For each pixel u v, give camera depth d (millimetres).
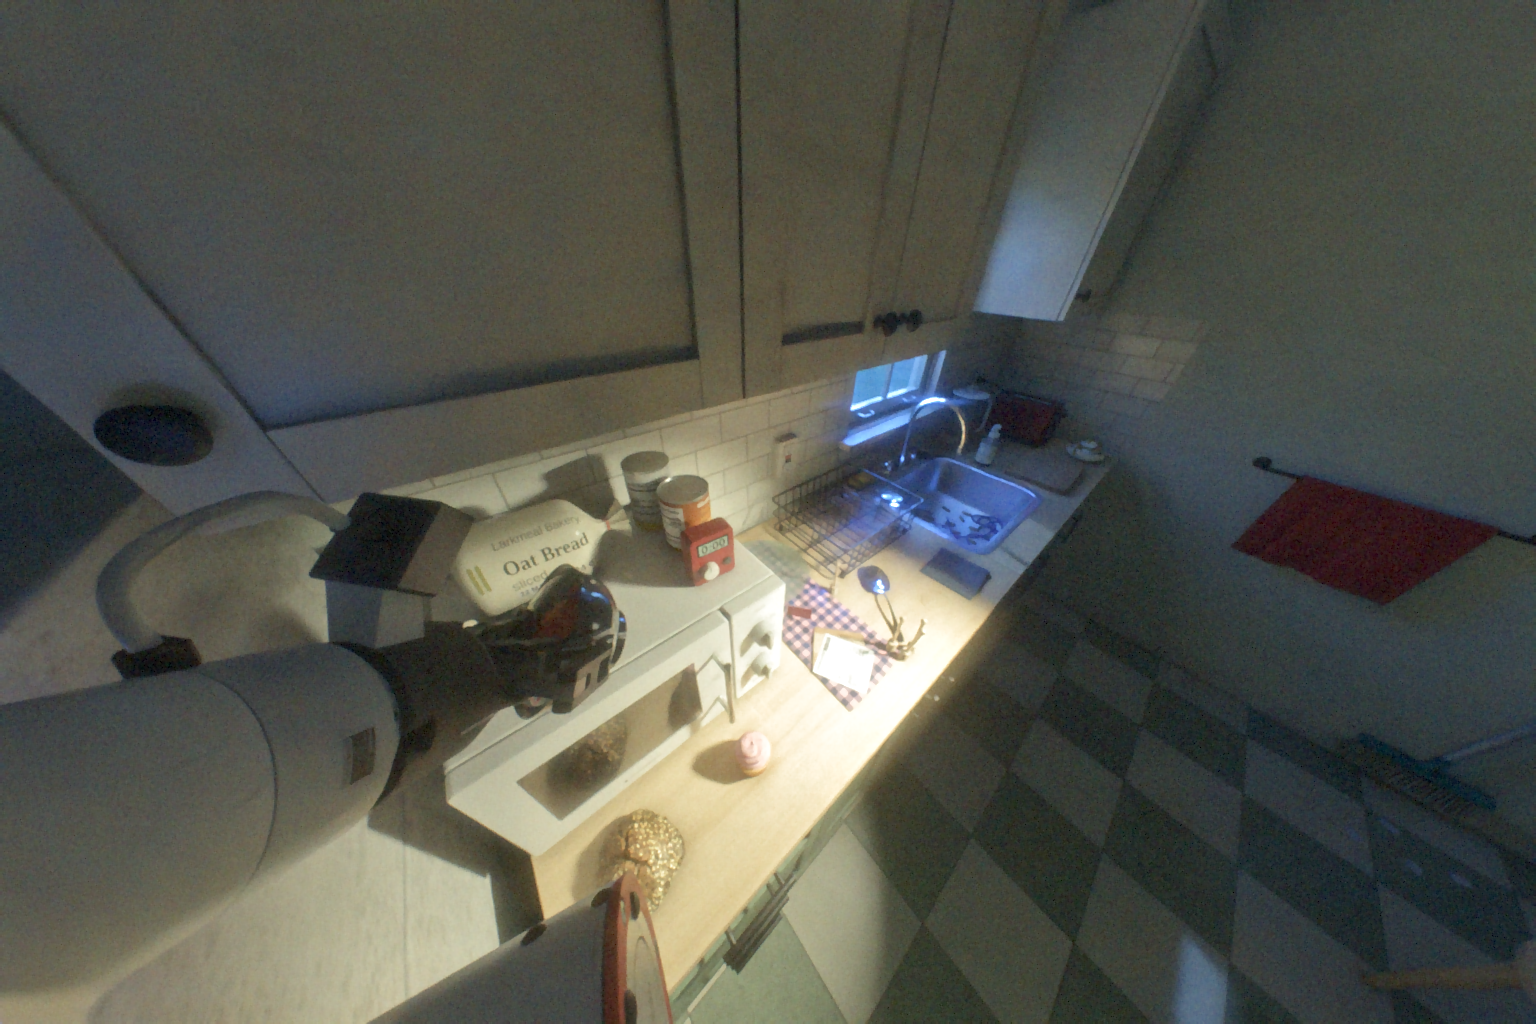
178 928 91
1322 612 1336
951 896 1094
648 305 346
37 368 171
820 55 340
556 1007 79
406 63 203
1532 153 832
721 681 591
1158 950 1012
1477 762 1188
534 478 641
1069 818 1254
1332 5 943
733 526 1058
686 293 364
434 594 167
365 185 213
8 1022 67
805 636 796
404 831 393
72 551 222
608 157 278
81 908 75
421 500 165
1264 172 1109
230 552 335
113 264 172
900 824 1232
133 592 103
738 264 377
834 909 1067
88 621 213
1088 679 1675
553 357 316
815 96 355
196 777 93
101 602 99
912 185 480
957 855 1170
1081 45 925
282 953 232
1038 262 1148
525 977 85
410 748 151
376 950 295
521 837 442
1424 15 865
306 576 423
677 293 359
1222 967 987
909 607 870
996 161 581
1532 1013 923
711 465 894
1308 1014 924
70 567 216
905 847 1184
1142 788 1329
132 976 169
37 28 143
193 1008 183
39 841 72
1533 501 974
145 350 188
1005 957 998
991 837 1208
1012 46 488
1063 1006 932
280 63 179
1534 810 1135
